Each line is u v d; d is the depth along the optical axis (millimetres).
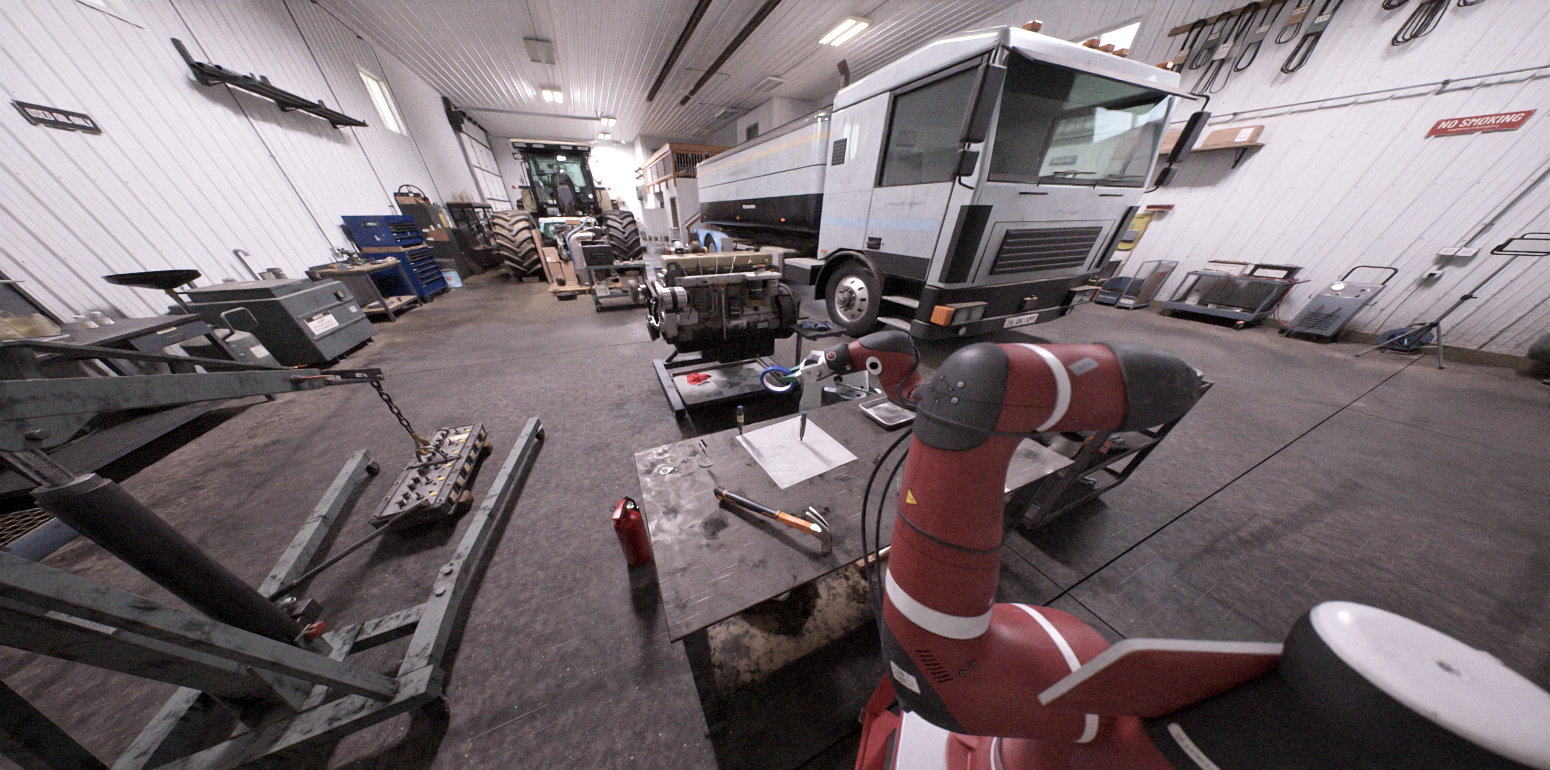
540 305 5948
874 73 3098
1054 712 343
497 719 1095
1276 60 4258
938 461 324
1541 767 164
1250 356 3791
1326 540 1679
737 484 989
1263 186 4530
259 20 4688
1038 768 406
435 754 1024
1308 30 3966
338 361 3673
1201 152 4919
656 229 13259
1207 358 3743
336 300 3818
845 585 1271
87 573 1542
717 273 2281
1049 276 3411
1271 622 1346
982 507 306
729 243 7343
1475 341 3618
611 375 3395
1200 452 2291
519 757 1018
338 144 5667
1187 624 1340
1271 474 2099
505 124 15101
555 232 7415
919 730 560
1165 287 5523
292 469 2164
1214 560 1585
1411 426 2559
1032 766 413
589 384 3219
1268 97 4361
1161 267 5178
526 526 1766
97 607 637
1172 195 5247
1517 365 3463
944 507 321
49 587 604
